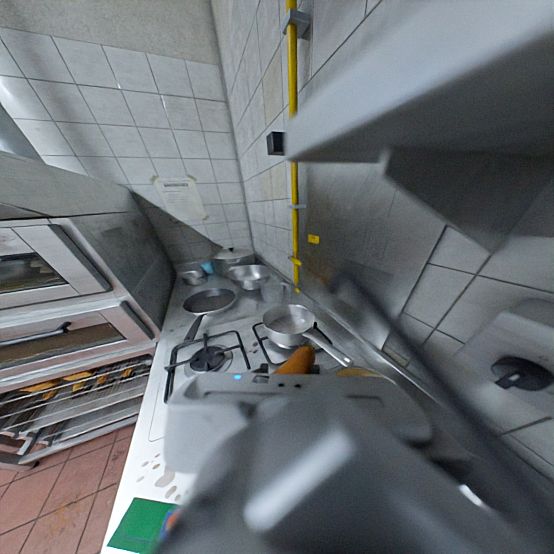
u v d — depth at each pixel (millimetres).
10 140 584
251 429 82
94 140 808
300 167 510
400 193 289
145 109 810
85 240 463
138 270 700
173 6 693
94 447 926
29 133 735
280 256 919
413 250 300
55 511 733
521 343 173
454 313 281
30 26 617
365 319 466
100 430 907
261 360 516
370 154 105
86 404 844
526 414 241
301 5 351
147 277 766
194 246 1229
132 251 706
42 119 728
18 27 610
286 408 75
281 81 478
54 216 389
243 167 1004
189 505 61
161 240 1134
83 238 460
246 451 70
